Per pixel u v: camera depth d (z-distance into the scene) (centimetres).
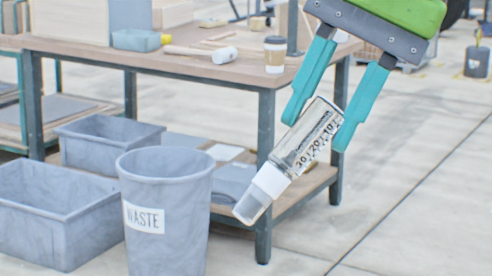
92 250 321.3
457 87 587.7
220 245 336.8
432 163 435.1
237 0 948.3
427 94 568.0
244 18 750.1
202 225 294.8
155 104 532.4
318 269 318.2
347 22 61.1
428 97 560.6
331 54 64.8
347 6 61.0
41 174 356.1
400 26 60.6
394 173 419.8
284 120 63.9
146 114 510.8
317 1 61.4
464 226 359.0
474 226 359.2
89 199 345.4
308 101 545.7
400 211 373.5
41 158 369.0
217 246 335.8
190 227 290.1
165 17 371.3
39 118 363.6
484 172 423.5
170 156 312.6
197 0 944.2
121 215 333.8
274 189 64.2
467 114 523.3
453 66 650.1
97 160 356.9
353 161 435.9
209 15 850.5
